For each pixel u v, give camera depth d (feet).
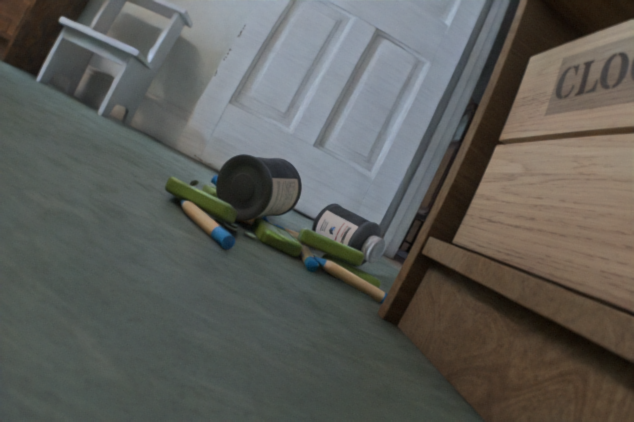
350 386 0.683
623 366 0.511
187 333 0.574
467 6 5.307
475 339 0.964
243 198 1.830
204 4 5.282
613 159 0.755
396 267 4.440
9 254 0.436
